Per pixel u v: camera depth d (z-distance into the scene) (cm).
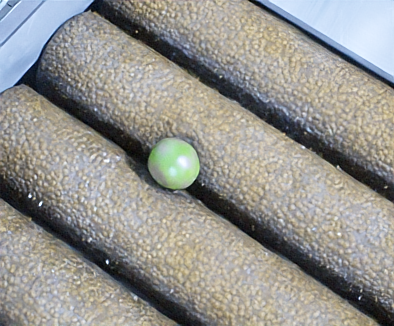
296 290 93.7
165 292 95.7
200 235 95.4
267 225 99.6
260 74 105.0
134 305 93.8
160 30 108.8
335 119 102.7
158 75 103.2
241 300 92.9
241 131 100.6
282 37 105.8
